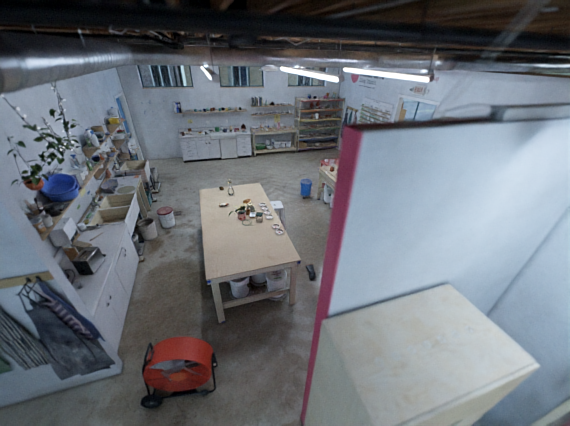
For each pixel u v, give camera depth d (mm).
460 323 1438
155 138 8288
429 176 1110
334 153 9662
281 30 846
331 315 1481
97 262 3113
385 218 1168
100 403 2680
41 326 2083
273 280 3588
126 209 4370
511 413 2275
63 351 2284
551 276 1845
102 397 2726
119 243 3559
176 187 6937
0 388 2489
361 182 1006
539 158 1294
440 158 1072
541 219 1664
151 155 8526
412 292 1645
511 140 1152
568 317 1788
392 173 1032
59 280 2106
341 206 1096
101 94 5622
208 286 4049
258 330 3430
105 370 2826
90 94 5031
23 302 1919
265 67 4097
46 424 2520
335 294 1376
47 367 2534
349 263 1266
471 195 1281
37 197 3023
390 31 951
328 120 9853
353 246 1204
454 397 1124
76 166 3851
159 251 4721
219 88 8095
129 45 3447
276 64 4126
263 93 8587
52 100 3665
